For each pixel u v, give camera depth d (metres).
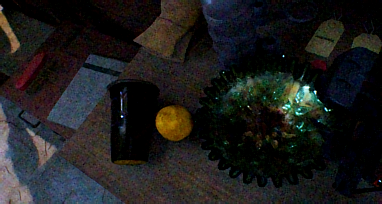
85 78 1.130
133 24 1.195
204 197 0.430
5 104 1.826
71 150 0.537
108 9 1.200
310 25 0.535
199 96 0.522
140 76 0.583
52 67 1.232
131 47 1.167
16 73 1.273
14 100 1.190
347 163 0.269
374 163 0.272
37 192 1.445
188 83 0.543
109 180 0.485
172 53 0.553
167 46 0.555
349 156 0.268
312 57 0.500
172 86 0.549
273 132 0.442
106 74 1.113
